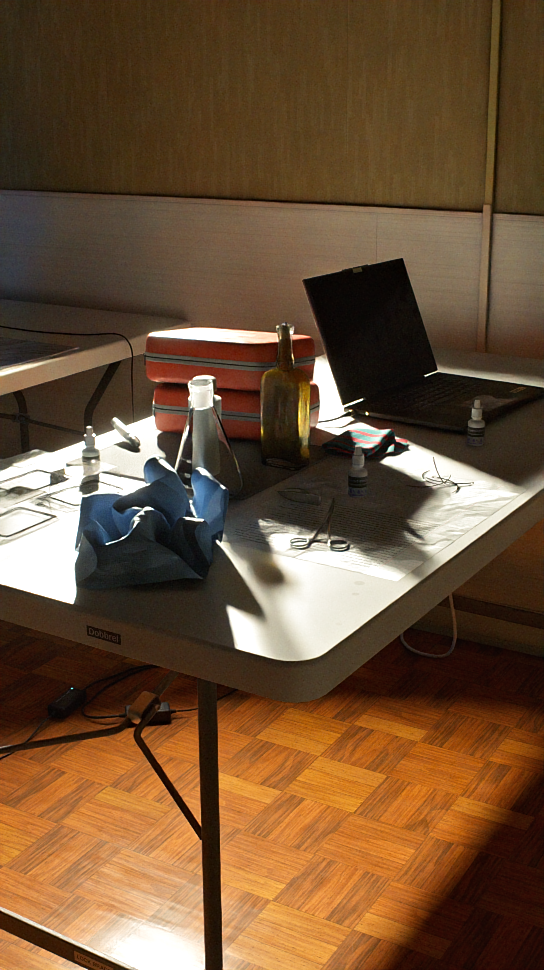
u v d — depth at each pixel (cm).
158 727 263.4
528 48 259.8
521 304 275.1
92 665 291.5
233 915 203.2
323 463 196.2
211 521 158.8
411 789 239.7
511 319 277.2
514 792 238.3
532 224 268.9
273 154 296.7
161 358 206.6
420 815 231.1
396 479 188.1
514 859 217.6
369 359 232.7
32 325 309.1
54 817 230.8
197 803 235.4
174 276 319.6
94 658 295.1
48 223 335.6
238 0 290.3
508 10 259.6
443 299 284.1
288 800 236.3
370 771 246.1
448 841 223.0
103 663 292.5
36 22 320.8
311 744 256.4
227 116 300.2
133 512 153.5
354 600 144.4
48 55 321.7
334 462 196.7
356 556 157.7
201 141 305.7
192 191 310.9
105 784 241.8
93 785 241.5
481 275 276.5
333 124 286.9
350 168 287.7
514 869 214.7
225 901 206.8
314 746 255.6
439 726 263.2
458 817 230.3
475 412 203.8
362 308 234.3
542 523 286.8
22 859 218.1
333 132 287.4
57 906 205.5
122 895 208.4
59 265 337.6
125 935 198.4
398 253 286.6
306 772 245.9
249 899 207.3
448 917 202.4
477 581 299.4
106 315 321.7
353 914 203.3
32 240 340.0
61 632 145.2
